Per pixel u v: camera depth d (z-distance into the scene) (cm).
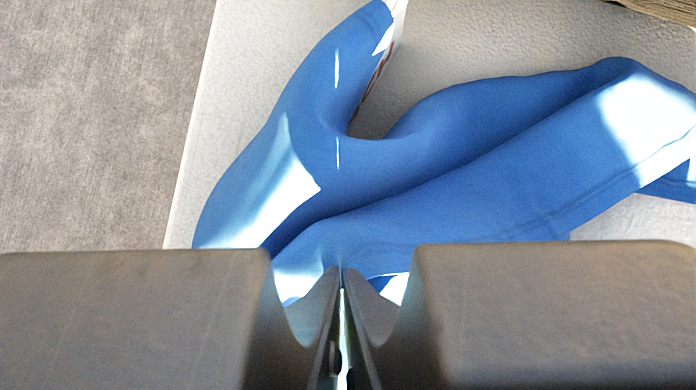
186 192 23.0
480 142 22.5
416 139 17.8
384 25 16.4
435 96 20.6
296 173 15.4
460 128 21.9
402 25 21.3
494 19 23.5
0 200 98.9
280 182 15.4
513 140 21.6
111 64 101.3
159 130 99.6
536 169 21.1
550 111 22.4
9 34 102.5
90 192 98.6
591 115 20.9
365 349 7.5
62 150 99.7
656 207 22.4
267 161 15.7
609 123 20.9
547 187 21.0
